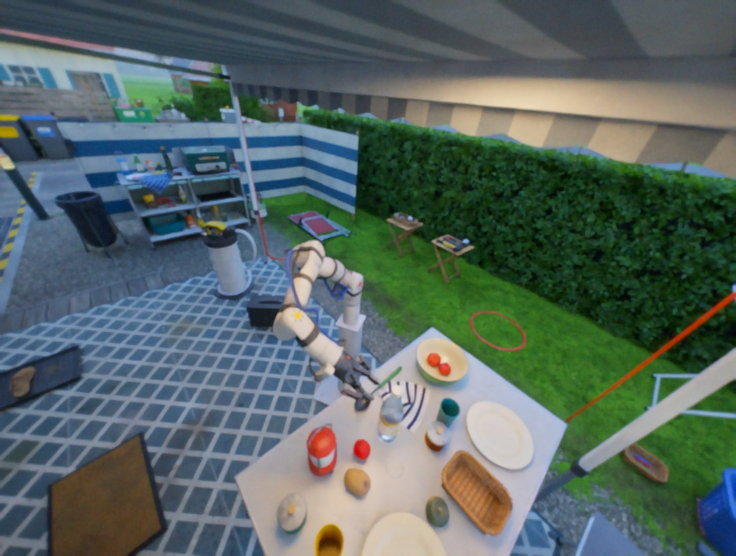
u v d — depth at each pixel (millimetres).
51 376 1797
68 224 3564
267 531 748
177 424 1613
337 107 1343
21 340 2017
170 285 2680
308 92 1472
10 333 2061
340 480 860
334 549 726
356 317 1451
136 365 1918
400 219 3349
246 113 10117
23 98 5683
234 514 1297
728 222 1896
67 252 3025
